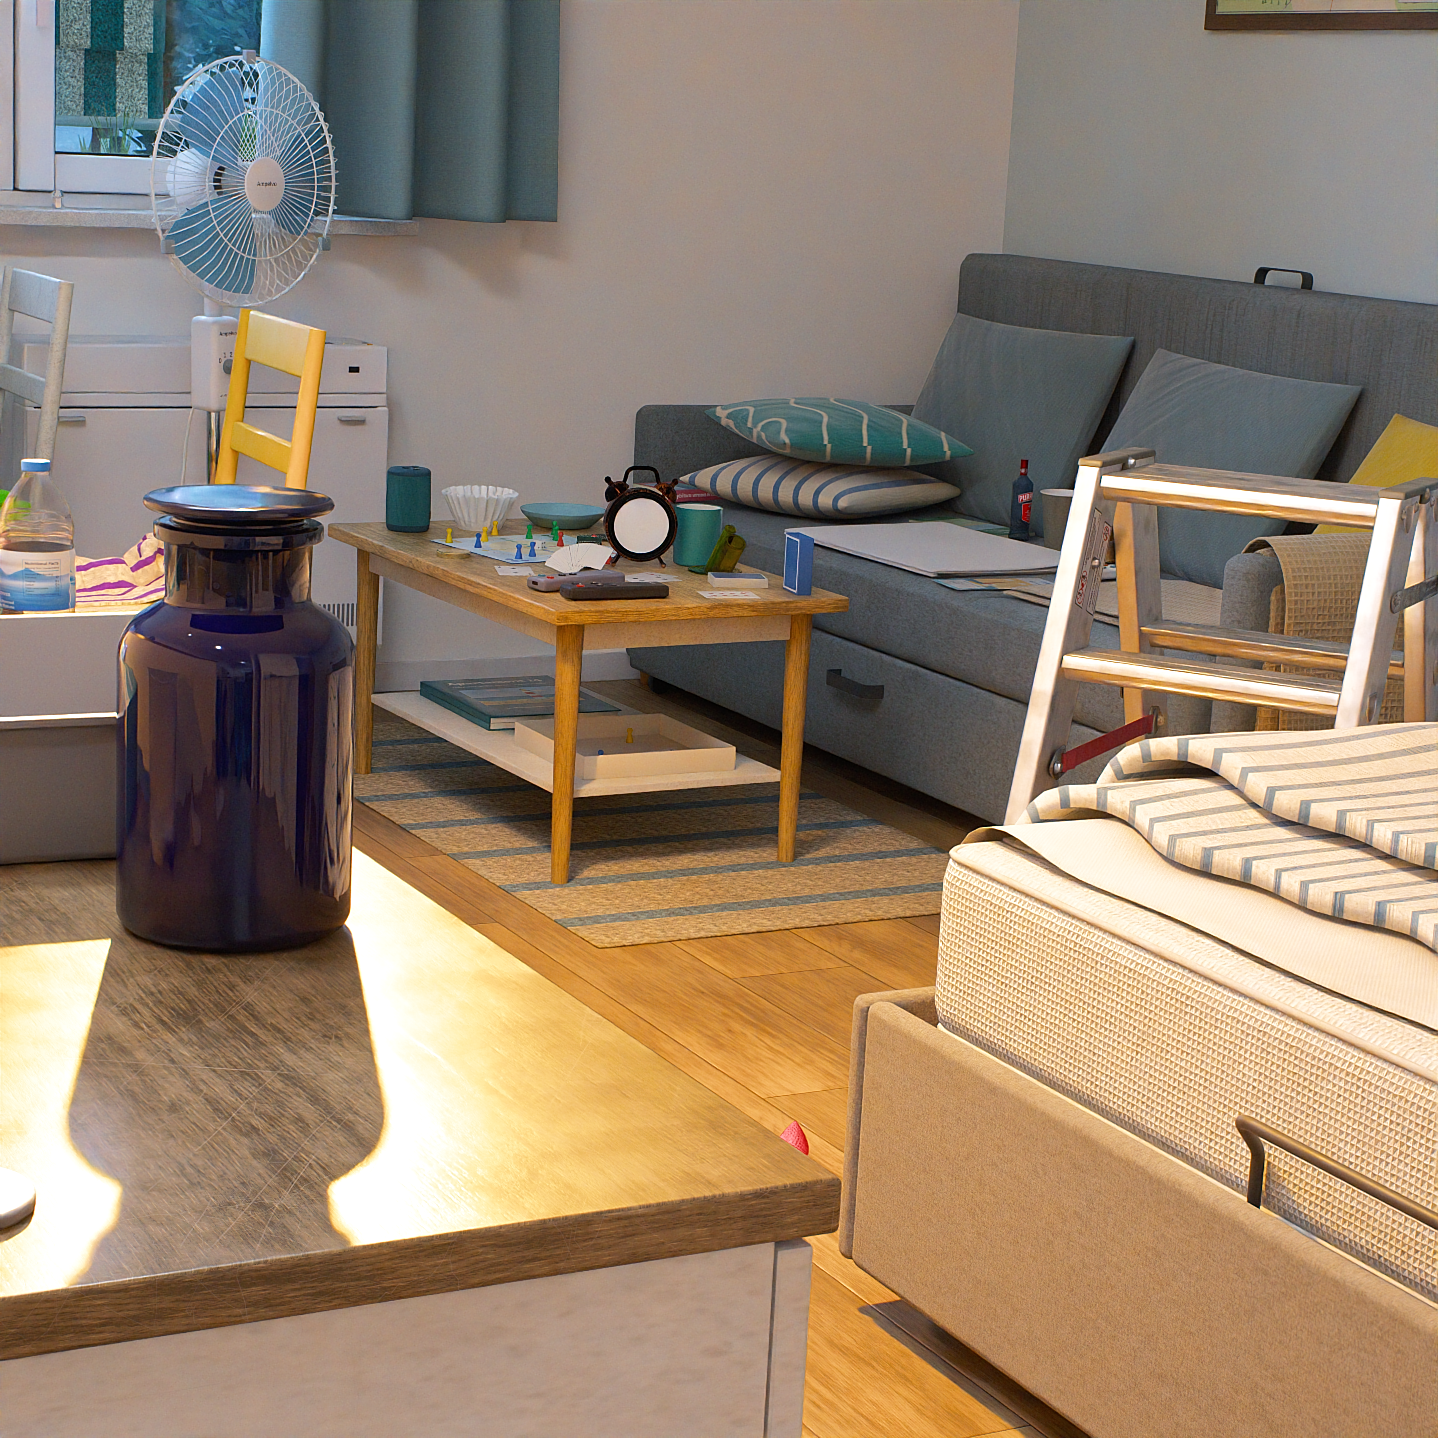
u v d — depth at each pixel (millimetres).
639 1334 1033
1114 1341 2500
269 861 1276
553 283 5850
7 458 5326
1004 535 5513
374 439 5514
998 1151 2648
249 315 4429
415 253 5699
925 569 4993
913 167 6183
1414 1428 2159
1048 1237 2582
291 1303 958
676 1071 1160
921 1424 2674
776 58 5978
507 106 5466
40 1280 926
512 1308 1006
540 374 5879
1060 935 2633
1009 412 5698
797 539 4540
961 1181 2707
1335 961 2431
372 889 1404
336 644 1286
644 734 4863
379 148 5384
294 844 1281
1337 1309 2231
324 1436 981
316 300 5625
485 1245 988
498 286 5796
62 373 4865
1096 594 3734
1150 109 5830
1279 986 2392
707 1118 1108
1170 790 2821
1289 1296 2283
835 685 5156
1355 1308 2212
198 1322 944
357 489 5519
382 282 5680
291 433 5434
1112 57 5935
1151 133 5831
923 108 6165
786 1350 1066
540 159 5631
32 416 5200
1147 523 3869
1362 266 5288
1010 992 2711
